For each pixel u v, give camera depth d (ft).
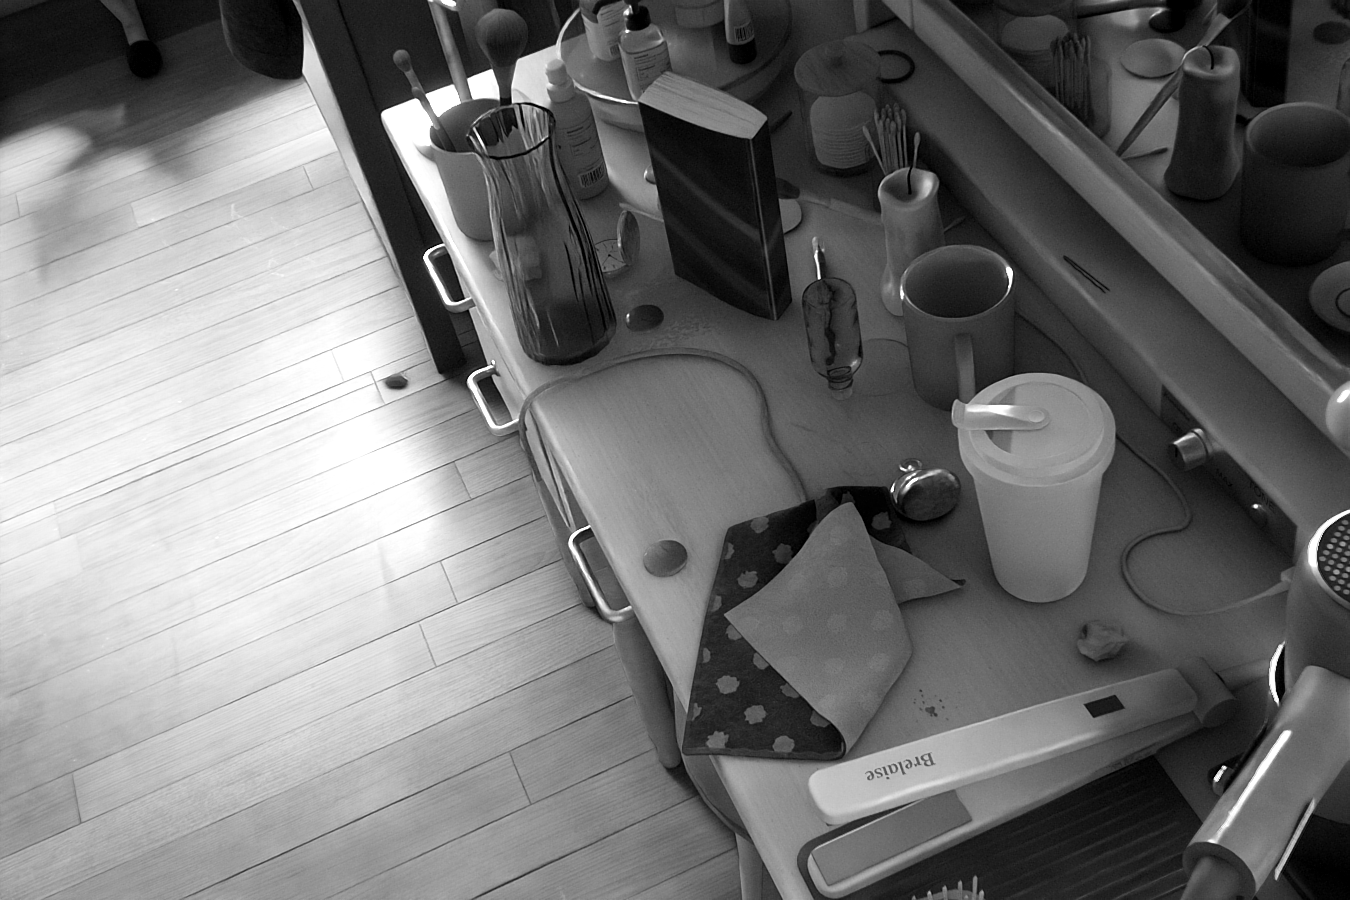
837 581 3.726
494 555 7.443
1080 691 3.528
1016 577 3.638
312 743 6.915
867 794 3.119
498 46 4.559
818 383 4.273
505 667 7.010
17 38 11.321
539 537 7.470
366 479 7.902
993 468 3.387
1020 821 3.341
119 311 9.099
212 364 8.665
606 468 4.199
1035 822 3.331
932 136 4.645
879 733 3.543
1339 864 3.097
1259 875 2.490
